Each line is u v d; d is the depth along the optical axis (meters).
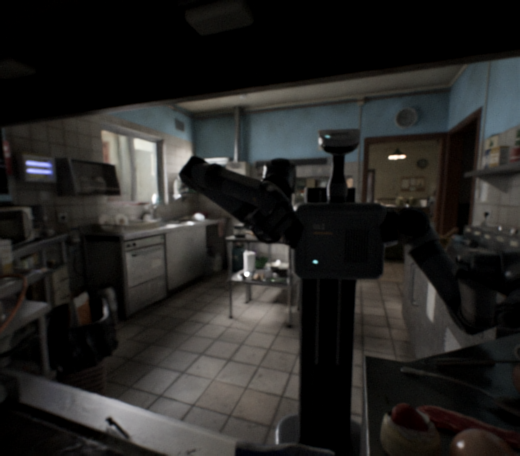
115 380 1.929
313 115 4.227
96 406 0.913
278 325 2.746
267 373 1.999
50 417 0.691
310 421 1.138
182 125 4.609
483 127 2.588
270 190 0.471
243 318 2.908
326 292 1.065
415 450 0.374
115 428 0.826
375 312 3.046
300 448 0.699
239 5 0.691
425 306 1.754
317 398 1.122
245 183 0.690
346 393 1.111
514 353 0.625
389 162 8.873
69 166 2.620
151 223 3.149
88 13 0.782
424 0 0.735
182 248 3.675
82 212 2.966
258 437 1.466
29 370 1.483
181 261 3.665
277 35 0.892
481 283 0.435
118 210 3.411
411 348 2.321
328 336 1.086
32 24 0.830
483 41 0.662
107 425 0.807
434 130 3.733
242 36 0.896
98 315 2.068
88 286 2.991
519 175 1.993
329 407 1.123
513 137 2.090
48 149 2.619
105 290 2.685
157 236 3.222
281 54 0.862
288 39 0.881
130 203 3.605
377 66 0.686
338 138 0.805
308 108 4.240
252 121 4.557
